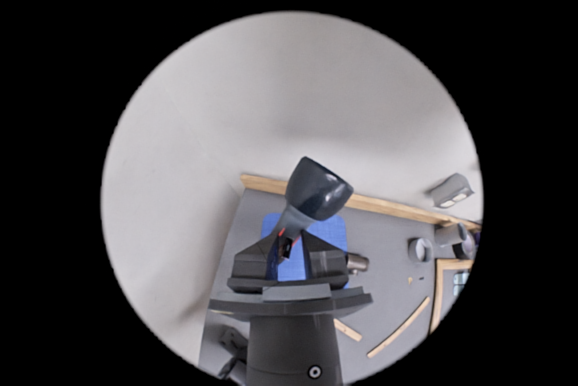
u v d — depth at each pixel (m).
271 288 0.073
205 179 0.403
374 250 0.380
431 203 0.348
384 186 0.348
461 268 0.305
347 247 0.387
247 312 0.061
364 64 0.122
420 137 0.185
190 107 0.228
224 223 0.568
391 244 0.384
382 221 0.418
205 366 0.220
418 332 0.246
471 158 0.157
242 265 0.088
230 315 0.074
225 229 0.583
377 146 0.241
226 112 0.238
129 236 0.174
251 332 0.064
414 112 0.153
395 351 0.232
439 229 0.378
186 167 0.314
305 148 0.297
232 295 0.073
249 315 0.067
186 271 0.354
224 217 0.561
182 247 0.337
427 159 0.219
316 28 0.094
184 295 0.337
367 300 0.063
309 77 0.159
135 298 0.166
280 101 0.205
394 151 0.237
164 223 0.268
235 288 0.077
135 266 0.183
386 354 0.233
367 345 0.257
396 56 0.096
